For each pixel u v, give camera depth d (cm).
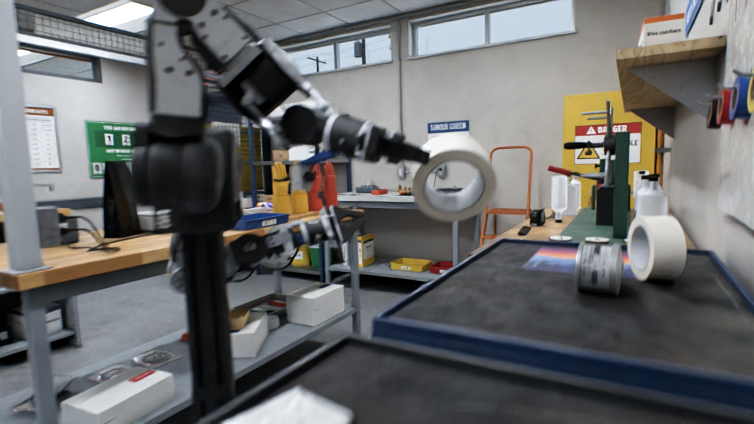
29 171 123.9
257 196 525.5
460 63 406.2
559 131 370.3
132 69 542.8
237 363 202.3
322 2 393.1
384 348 50.6
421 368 46.0
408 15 422.9
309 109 60.9
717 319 57.4
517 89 383.5
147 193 54.1
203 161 54.7
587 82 355.9
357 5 402.9
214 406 74.9
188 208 56.4
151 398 163.4
